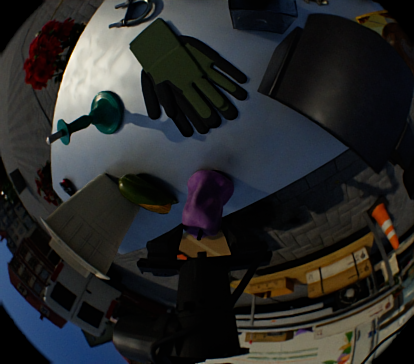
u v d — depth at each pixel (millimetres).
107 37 164
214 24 151
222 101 214
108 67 206
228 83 201
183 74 198
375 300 294
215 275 132
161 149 296
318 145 227
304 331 569
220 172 300
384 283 855
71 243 206
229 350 60
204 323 79
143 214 438
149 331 76
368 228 933
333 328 400
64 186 436
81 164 380
